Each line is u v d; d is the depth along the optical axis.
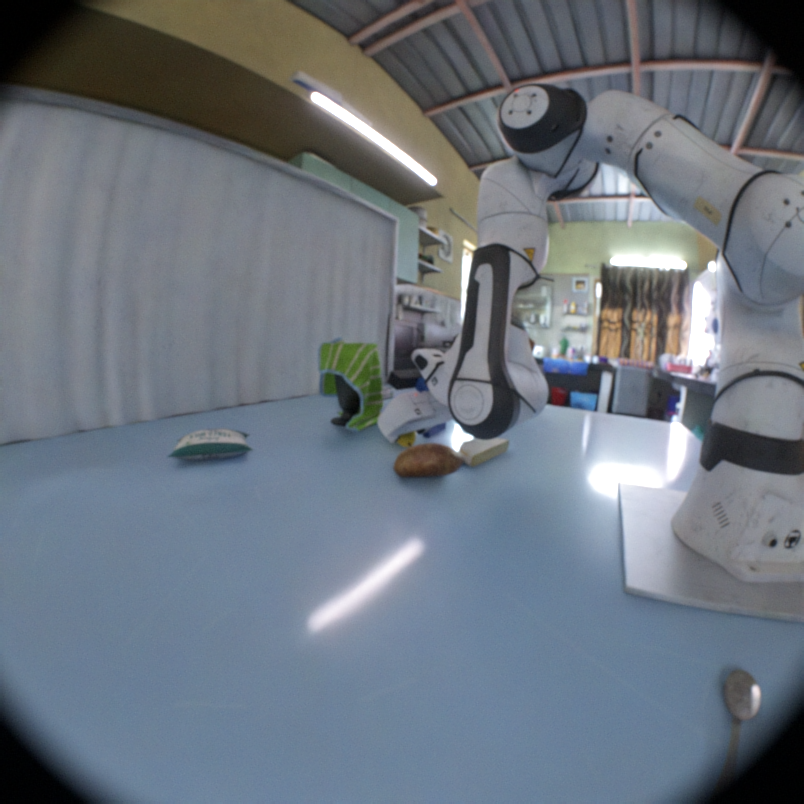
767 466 0.176
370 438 0.670
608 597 0.207
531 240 0.369
